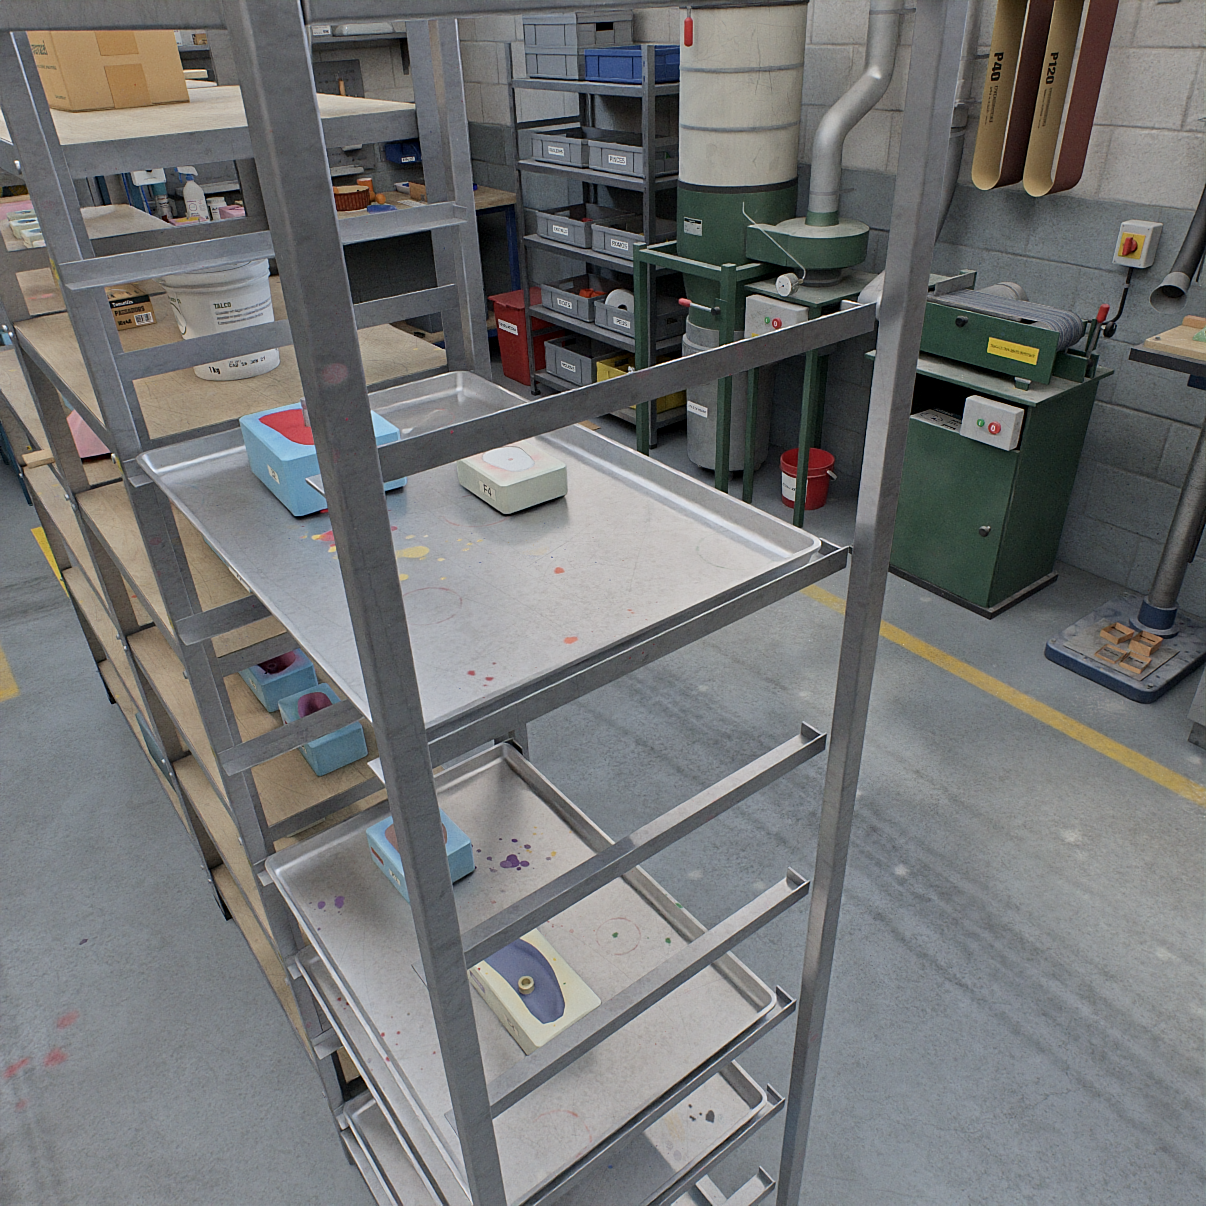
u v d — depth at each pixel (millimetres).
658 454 4412
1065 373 2890
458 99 1074
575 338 5074
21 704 2978
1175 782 2505
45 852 2444
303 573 834
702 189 3465
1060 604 3235
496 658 715
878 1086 1844
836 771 927
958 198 3301
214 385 1229
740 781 887
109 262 932
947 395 3426
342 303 436
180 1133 1817
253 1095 1876
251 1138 1804
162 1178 1748
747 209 3451
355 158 5227
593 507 920
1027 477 2963
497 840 1381
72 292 925
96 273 929
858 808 2469
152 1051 1963
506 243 5658
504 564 834
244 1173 1750
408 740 567
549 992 1147
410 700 556
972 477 3032
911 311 689
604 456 1007
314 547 873
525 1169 991
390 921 1266
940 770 2576
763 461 4110
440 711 664
